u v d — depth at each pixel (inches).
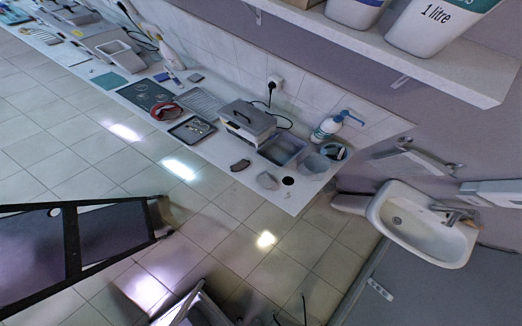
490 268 30.57
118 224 43.50
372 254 52.66
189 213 52.93
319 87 20.96
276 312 44.70
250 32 19.85
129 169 56.96
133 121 64.87
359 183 43.42
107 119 64.16
